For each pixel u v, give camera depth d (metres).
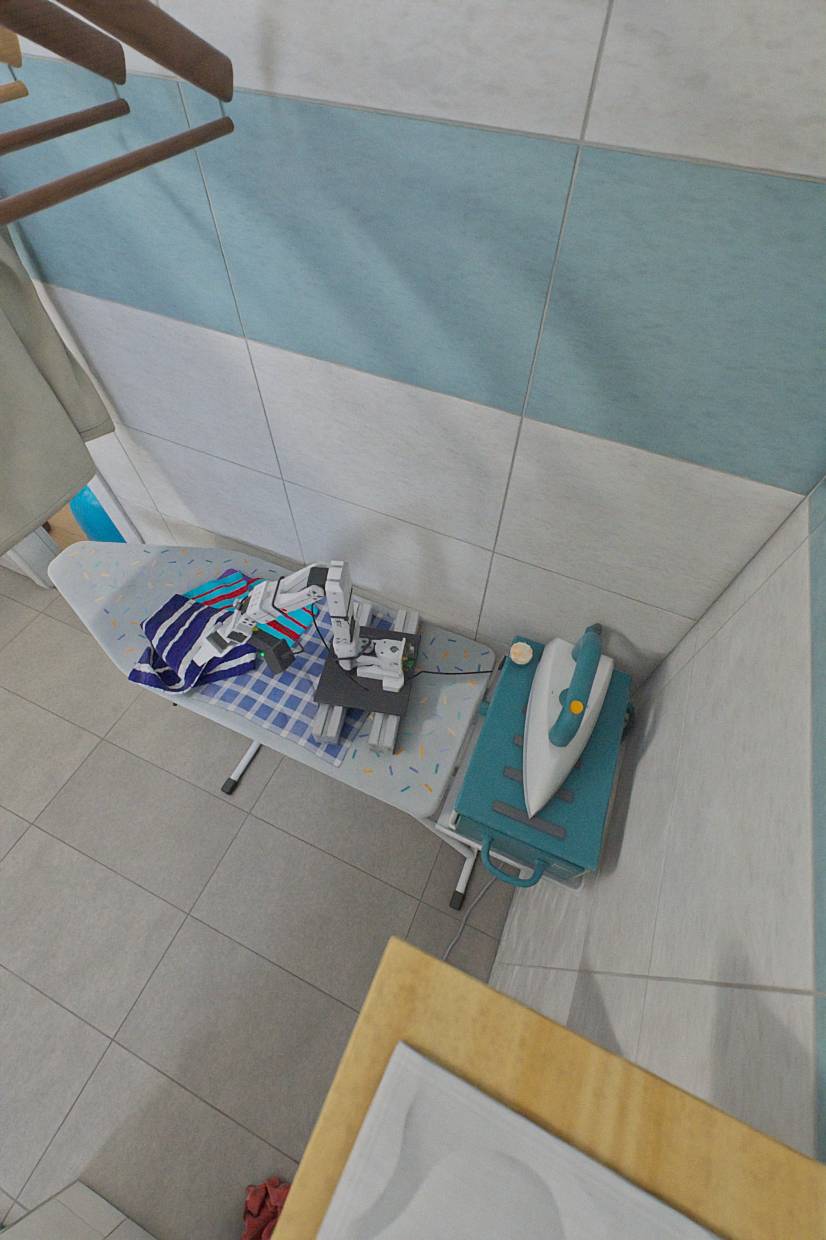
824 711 0.382
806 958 0.312
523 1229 0.192
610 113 0.386
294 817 1.608
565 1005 0.706
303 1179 0.202
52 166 0.614
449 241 0.498
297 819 1.605
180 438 0.930
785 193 0.380
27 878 1.491
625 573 0.735
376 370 0.646
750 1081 0.320
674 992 0.444
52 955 1.388
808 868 0.338
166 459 1.002
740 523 0.600
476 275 0.512
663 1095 0.219
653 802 0.660
